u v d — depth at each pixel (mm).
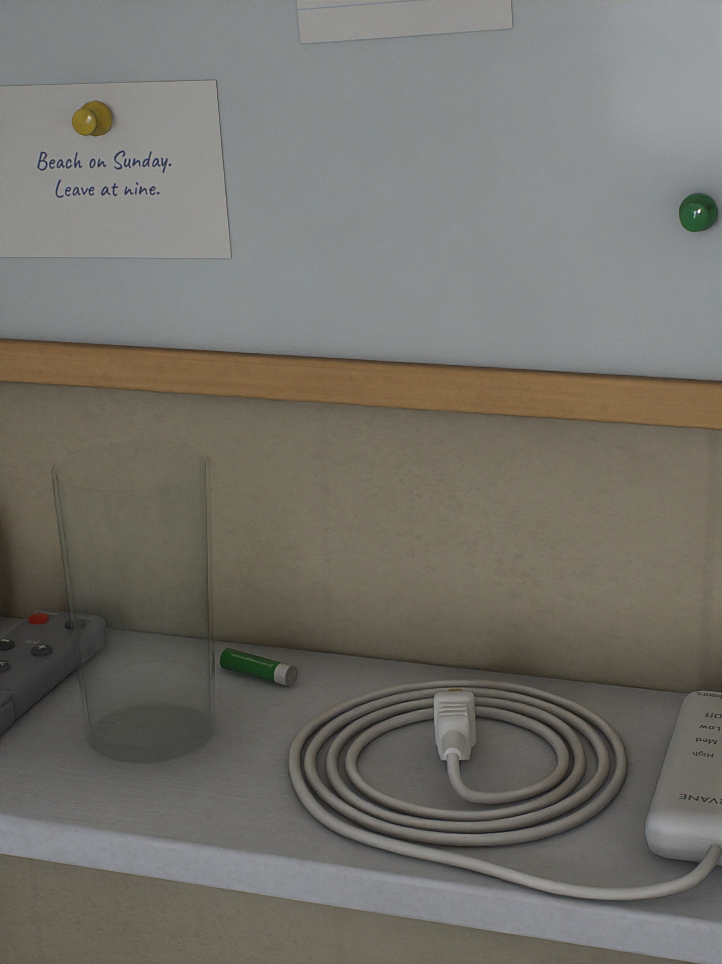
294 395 859
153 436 910
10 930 1052
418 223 818
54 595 962
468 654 895
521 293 814
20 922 1048
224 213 845
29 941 1051
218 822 756
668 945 684
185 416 900
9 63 855
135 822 758
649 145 773
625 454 834
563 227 797
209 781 791
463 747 780
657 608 855
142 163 850
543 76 778
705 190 772
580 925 693
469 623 889
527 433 845
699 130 765
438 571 885
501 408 828
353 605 906
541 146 788
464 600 886
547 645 880
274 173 832
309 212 833
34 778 798
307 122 818
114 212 863
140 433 911
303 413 879
